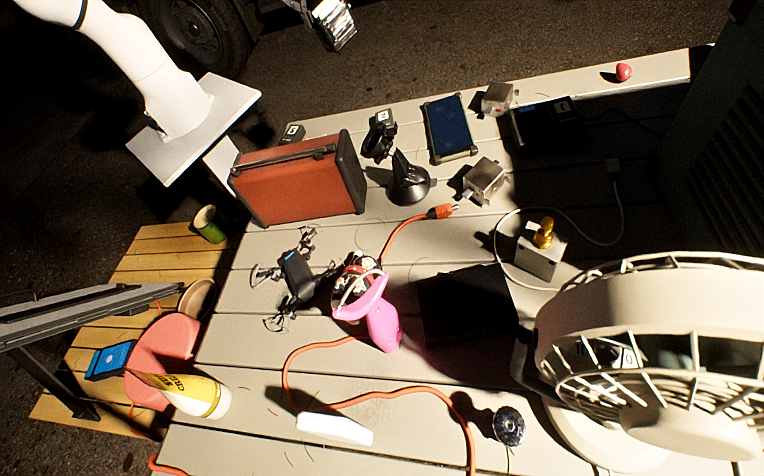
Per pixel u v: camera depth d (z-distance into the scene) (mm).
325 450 360
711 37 1473
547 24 1889
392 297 436
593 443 278
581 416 290
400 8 2560
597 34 1714
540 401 327
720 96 294
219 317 503
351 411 374
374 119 660
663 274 156
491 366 357
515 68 1759
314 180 473
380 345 364
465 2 2309
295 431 380
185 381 362
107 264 1875
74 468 1244
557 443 306
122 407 778
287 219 550
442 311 378
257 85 2562
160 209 2023
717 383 165
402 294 434
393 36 2348
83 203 2352
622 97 506
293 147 486
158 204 2059
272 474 362
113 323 939
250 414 407
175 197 2046
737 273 143
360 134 647
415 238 476
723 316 137
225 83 947
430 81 1921
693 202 334
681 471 273
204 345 483
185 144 818
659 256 174
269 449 378
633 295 161
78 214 2287
